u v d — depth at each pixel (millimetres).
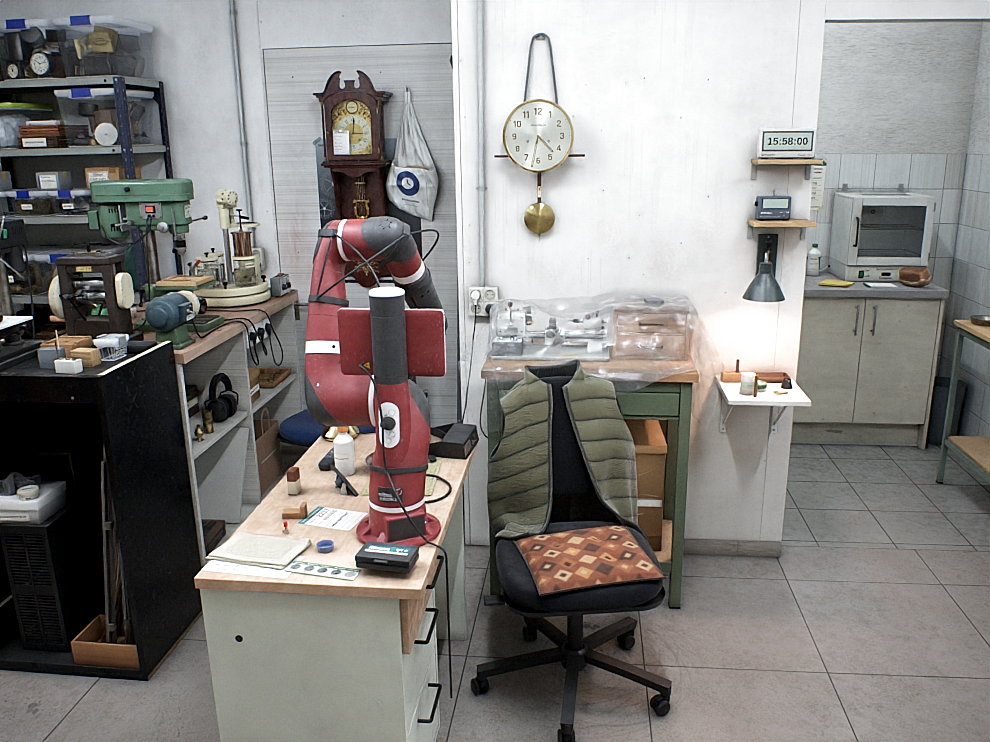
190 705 2562
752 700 2552
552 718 2491
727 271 3138
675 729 2433
